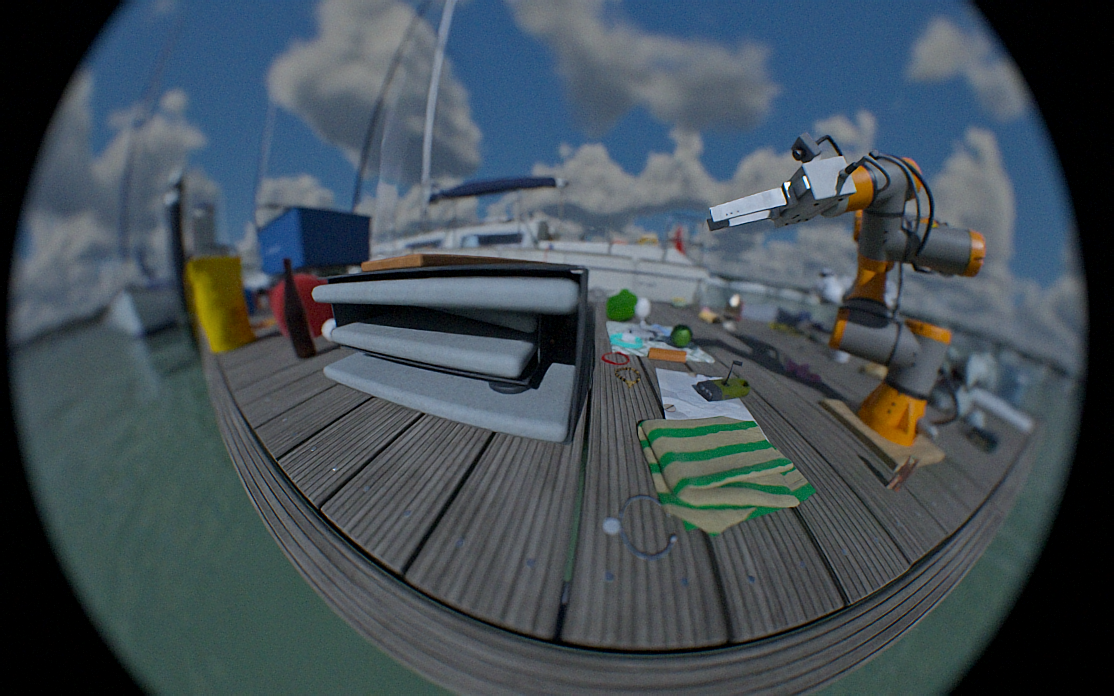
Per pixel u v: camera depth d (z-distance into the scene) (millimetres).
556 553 130
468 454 230
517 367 237
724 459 190
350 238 1158
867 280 181
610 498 180
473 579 105
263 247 889
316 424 224
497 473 207
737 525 128
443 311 403
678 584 95
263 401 231
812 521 99
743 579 83
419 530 135
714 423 246
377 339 275
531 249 2196
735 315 827
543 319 311
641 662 50
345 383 297
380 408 289
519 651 62
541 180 3136
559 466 221
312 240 892
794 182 147
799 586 56
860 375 345
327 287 248
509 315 301
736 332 807
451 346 257
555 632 85
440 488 181
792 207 164
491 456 230
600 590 101
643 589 97
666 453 200
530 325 287
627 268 2156
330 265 1100
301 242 829
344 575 79
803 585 55
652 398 351
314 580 65
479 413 246
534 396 283
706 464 188
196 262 242
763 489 145
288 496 117
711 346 619
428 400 262
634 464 220
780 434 226
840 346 225
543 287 183
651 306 1377
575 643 77
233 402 198
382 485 169
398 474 187
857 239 202
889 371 145
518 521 157
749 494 138
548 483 199
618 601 92
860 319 188
